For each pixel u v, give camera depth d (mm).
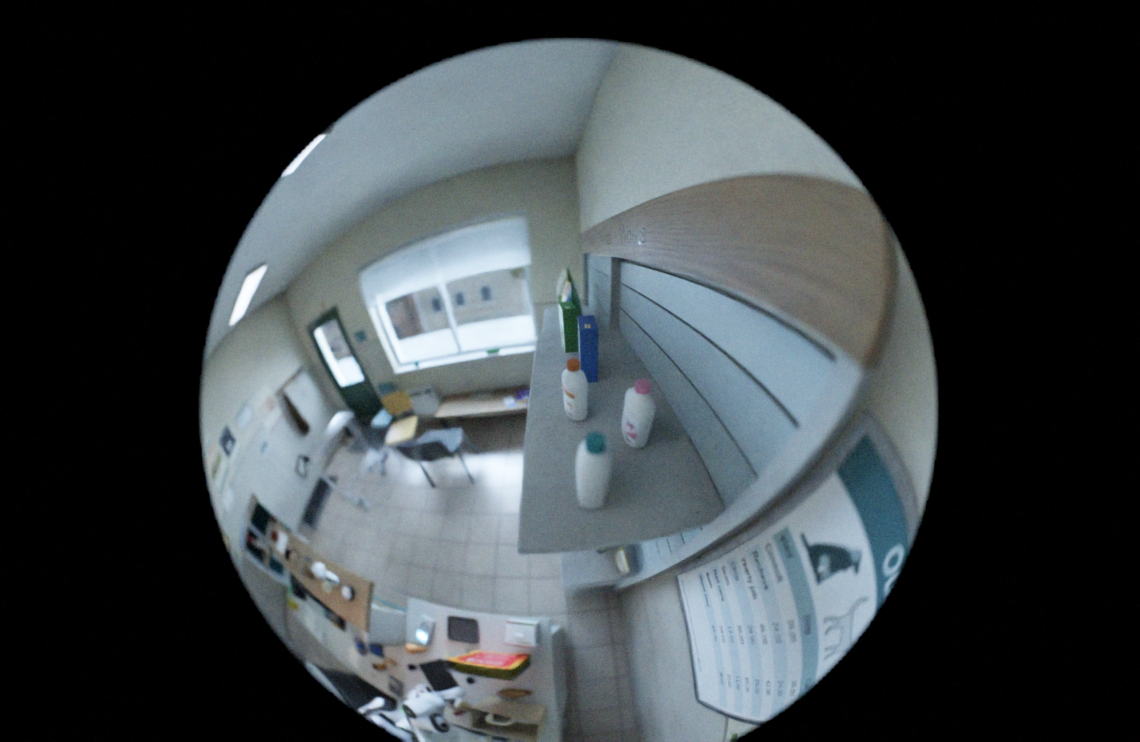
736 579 232
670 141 202
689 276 353
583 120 552
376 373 2314
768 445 203
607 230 598
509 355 2404
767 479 171
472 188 1214
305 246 658
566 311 628
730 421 281
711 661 194
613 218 511
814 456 118
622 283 731
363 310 1742
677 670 305
